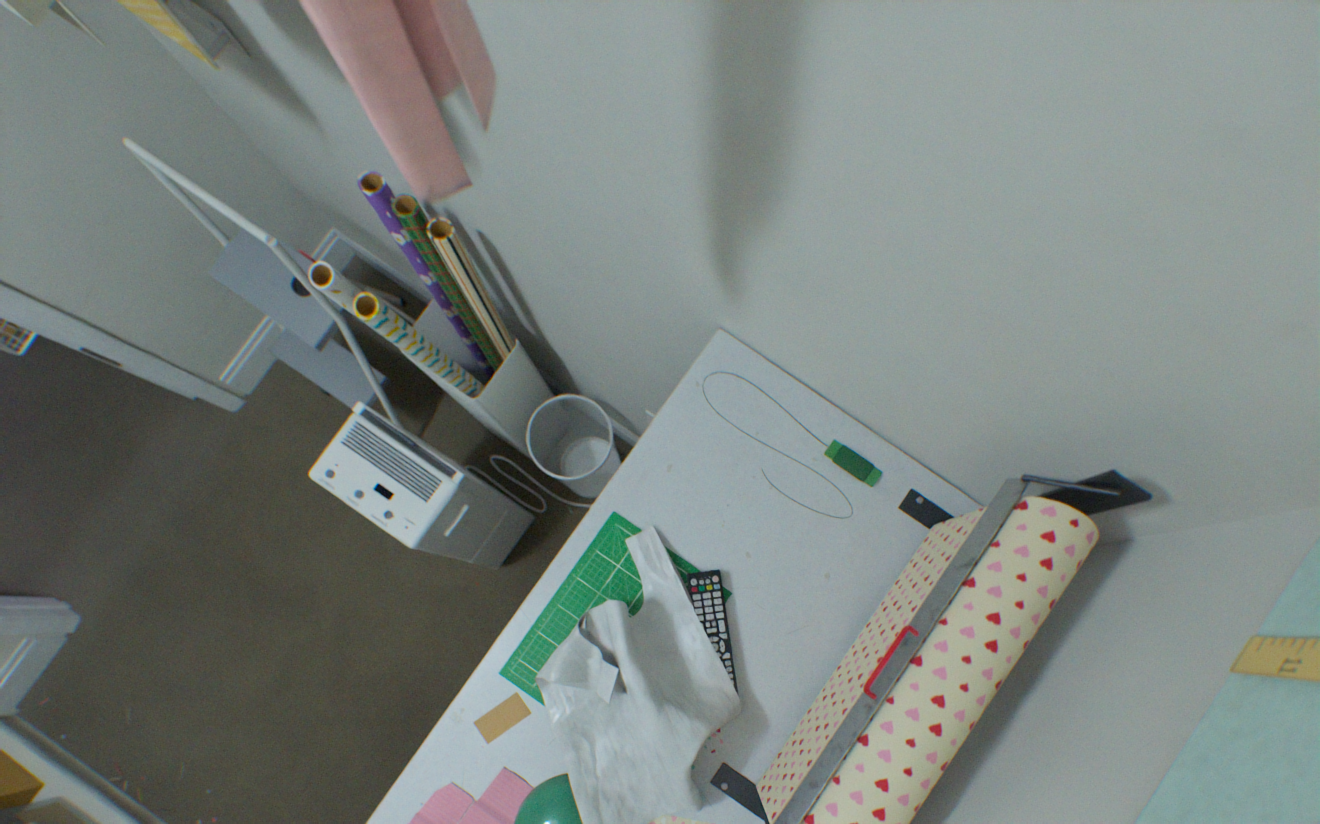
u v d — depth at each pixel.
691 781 0.559
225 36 0.776
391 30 0.239
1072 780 0.413
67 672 1.527
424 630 1.534
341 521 1.547
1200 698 0.361
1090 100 0.254
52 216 1.023
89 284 1.126
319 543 1.544
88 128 0.995
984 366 0.446
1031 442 0.494
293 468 1.554
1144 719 0.390
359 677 1.527
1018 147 0.289
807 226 0.430
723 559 0.641
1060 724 0.460
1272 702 0.303
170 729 1.520
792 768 0.530
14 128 0.923
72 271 1.092
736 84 0.359
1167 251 0.290
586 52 0.412
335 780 1.514
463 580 1.540
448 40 0.237
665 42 0.363
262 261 1.108
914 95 0.298
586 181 0.562
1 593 1.536
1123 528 0.522
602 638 0.628
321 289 0.796
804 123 0.353
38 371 1.565
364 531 1.546
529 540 1.546
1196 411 0.363
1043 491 0.549
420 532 1.046
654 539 0.629
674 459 0.646
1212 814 0.295
